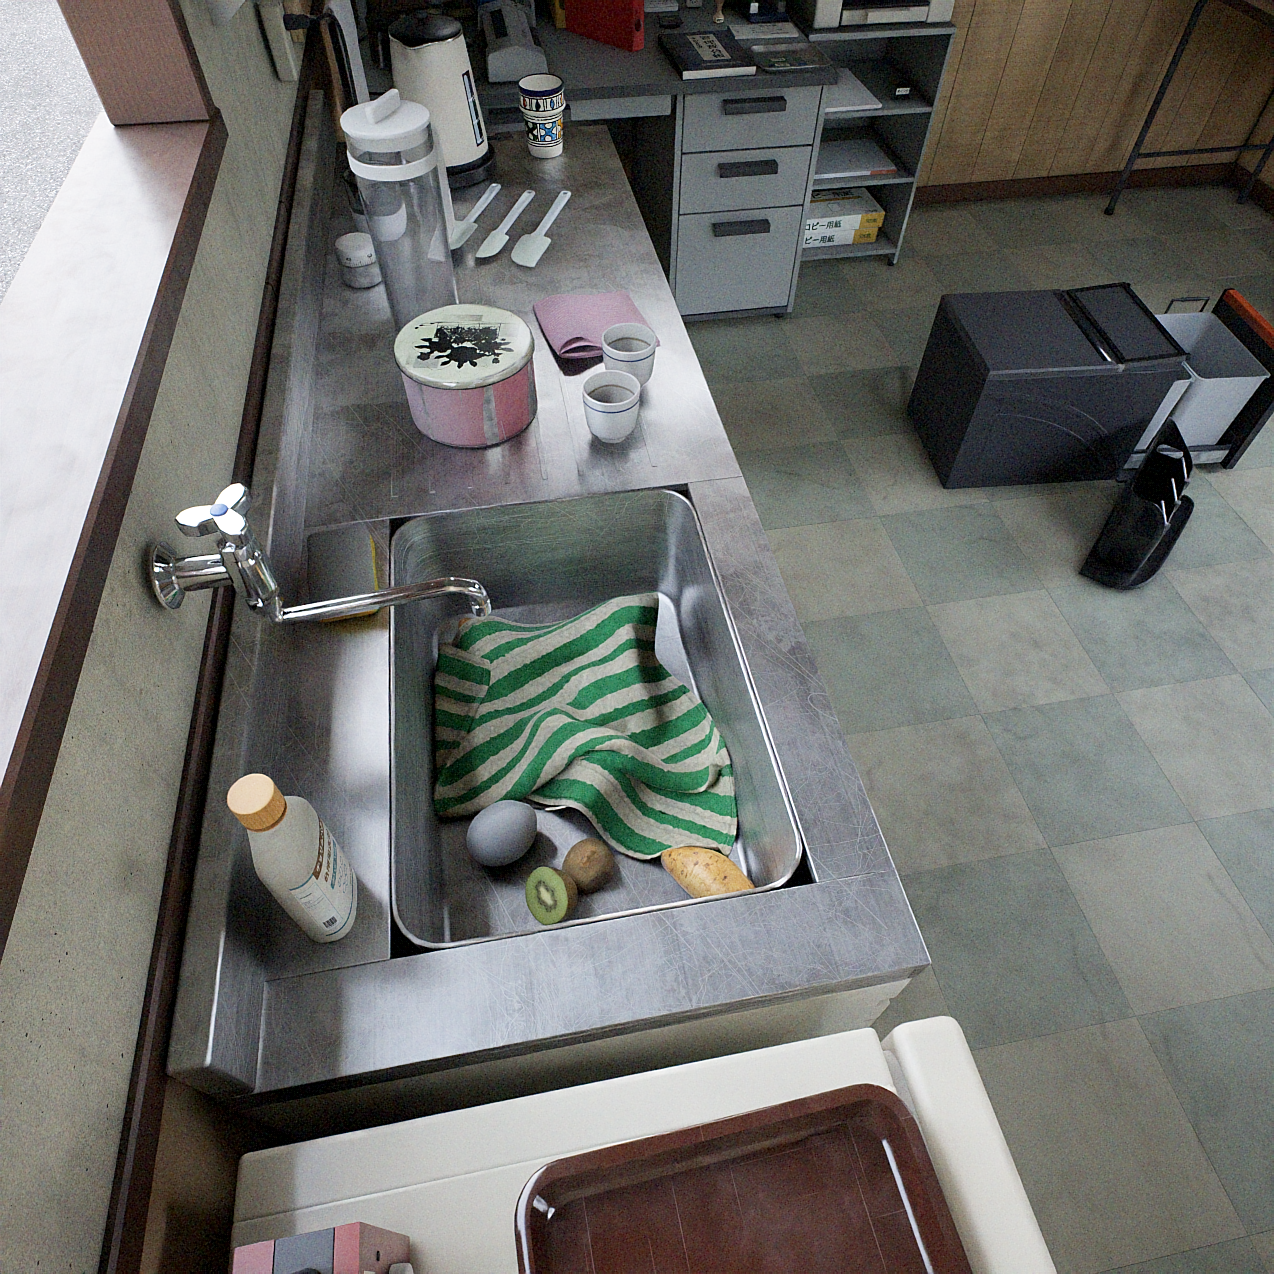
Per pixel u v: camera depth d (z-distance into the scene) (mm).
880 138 2842
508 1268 511
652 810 937
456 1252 515
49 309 702
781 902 703
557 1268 508
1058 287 2833
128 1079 521
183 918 606
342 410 1104
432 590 712
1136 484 2193
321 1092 642
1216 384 2054
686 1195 531
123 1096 513
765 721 814
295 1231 521
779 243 2483
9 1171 407
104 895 522
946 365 2142
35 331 682
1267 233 3079
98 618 562
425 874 821
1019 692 1810
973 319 2063
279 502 882
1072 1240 1217
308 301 1158
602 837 920
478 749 972
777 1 2352
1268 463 2283
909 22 2342
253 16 1243
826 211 2801
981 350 1982
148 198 826
